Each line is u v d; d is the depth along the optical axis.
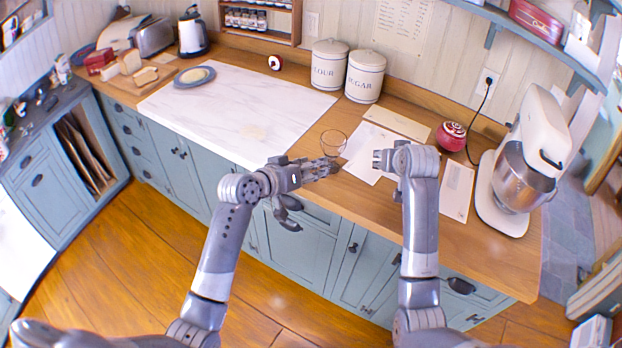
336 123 0.986
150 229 1.689
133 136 1.410
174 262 1.556
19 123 1.024
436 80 1.000
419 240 0.471
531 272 0.615
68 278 1.353
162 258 1.564
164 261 1.552
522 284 0.594
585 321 1.125
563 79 0.661
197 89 1.117
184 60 1.317
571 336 1.121
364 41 1.055
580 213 1.887
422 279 0.460
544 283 1.465
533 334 1.227
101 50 1.249
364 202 0.768
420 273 0.458
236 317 1.378
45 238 1.245
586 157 2.097
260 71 1.220
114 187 1.743
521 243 0.682
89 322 1.200
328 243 0.988
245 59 1.304
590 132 2.178
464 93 0.965
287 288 1.508
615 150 1.533
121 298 1.352
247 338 1.306
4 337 0.716
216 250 0.481
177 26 1.504
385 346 1.296
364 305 1.194
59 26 1.168
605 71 0.481
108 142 1.561
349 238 0.900
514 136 0.735
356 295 1.180
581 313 1.117
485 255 0.661
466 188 0.814
